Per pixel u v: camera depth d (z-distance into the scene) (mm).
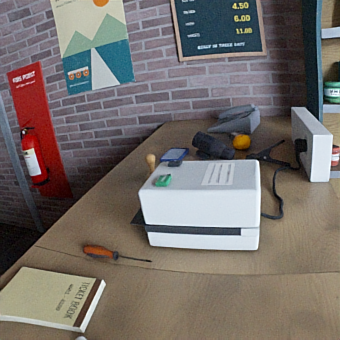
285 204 546
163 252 465
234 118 1100
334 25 1007
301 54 1126
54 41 1430
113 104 1521
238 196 387
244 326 289
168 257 450
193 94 1377
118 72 1421
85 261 457
